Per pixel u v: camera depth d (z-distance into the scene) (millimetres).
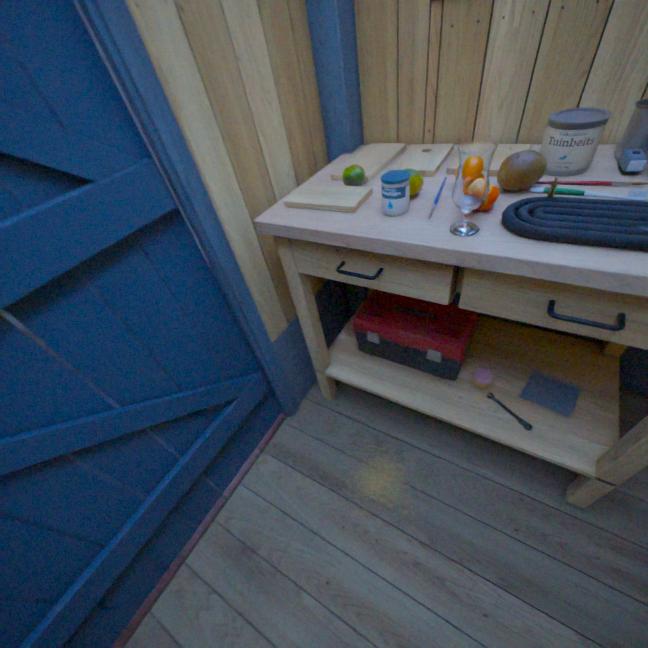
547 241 539
